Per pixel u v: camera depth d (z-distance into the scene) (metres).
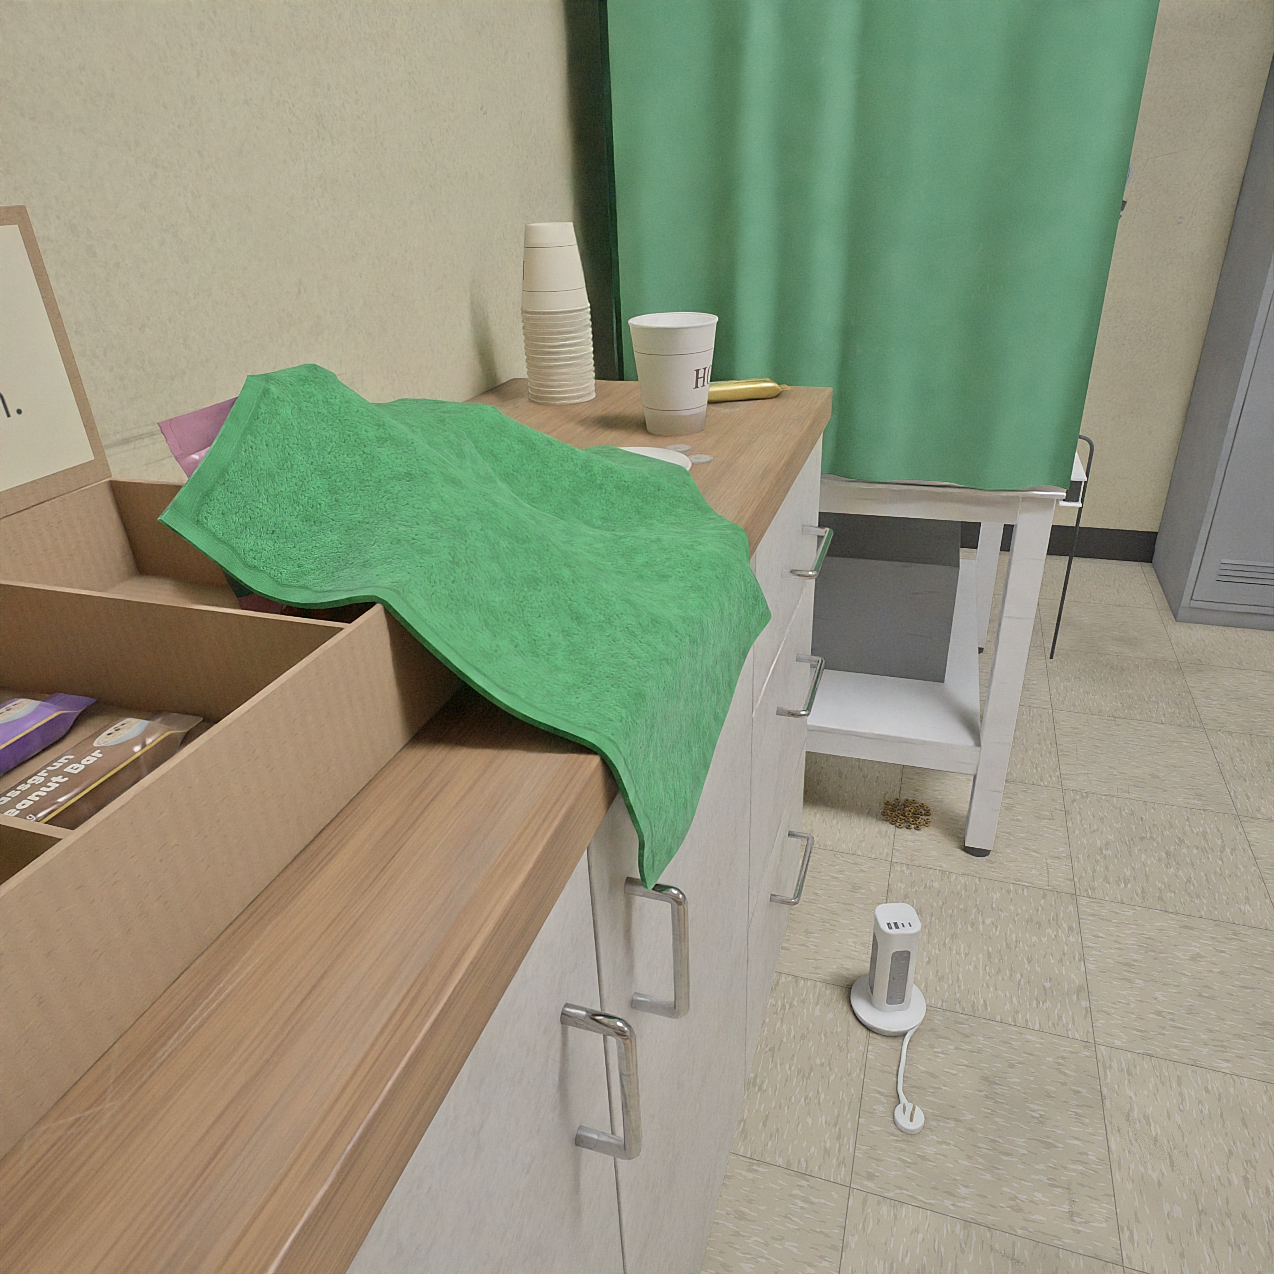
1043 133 1.077
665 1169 0.716
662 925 0.615
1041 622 2.414
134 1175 0.252
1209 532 2.254
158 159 0.657
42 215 0.580
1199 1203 1.075
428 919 0.335
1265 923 1.456
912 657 1.700
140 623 0.438
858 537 1.733
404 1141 0.285
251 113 0.735
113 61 0.615
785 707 1.076
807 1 1.096
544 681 0.449
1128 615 2.430
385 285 0.931
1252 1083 1.209
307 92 0.793
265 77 0.745
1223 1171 1.107
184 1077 0.279
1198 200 2.299
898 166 1.143
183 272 0.689
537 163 1.221
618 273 1.390
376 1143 0.269
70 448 0.571
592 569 0.528
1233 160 2.241
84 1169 0.254
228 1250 0.233
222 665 0.433
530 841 0.371
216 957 0.322
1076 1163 1.123
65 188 0.593
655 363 0.883
